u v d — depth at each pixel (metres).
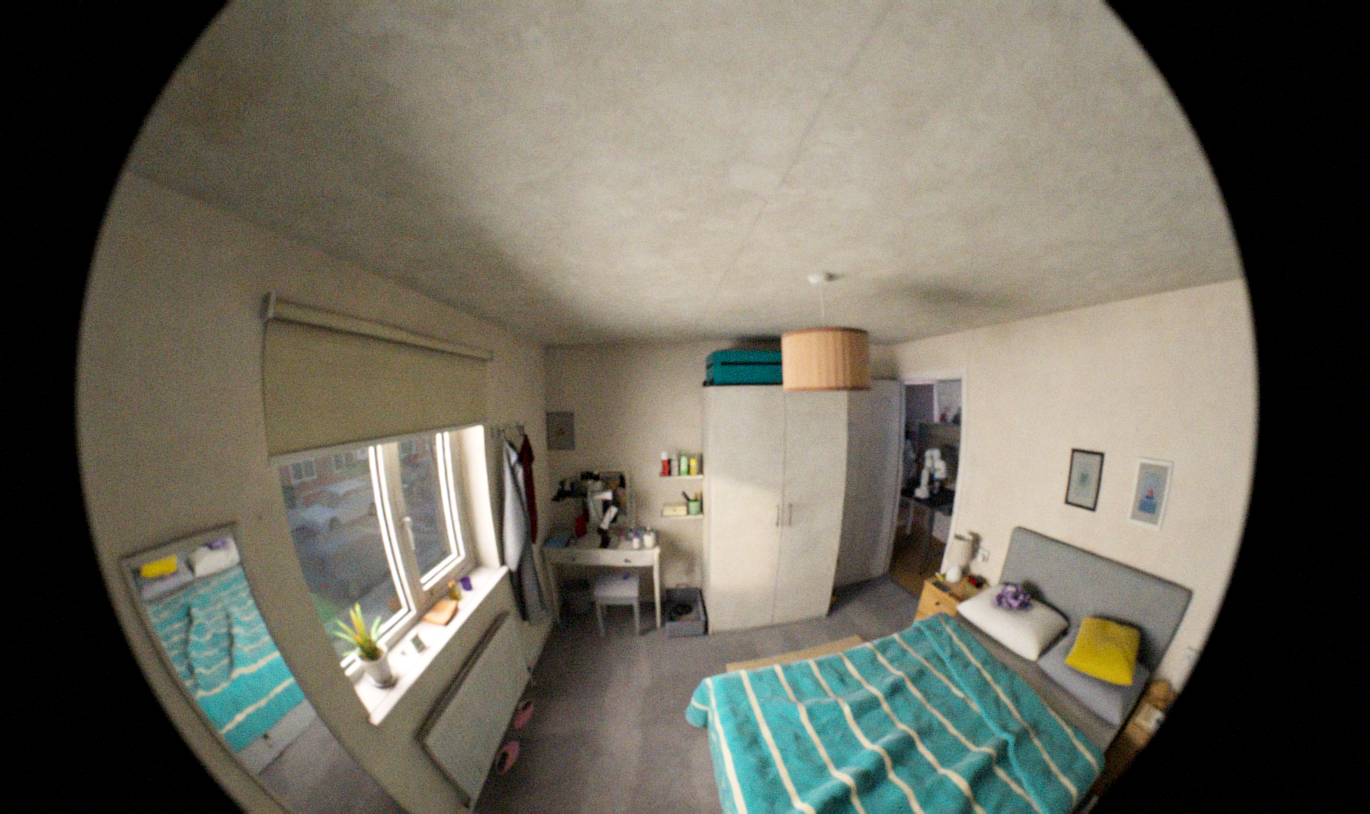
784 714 0.908
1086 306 0.756
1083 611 0.525
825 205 0.638
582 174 0.545
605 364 2.747
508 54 0.238
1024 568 1.068
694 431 2.773
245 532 0.297
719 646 2.098
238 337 0.318
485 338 1.685
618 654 2.024
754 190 0.611
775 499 2.212
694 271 1.130
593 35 0.235
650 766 1.039
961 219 0.550
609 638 2.214
